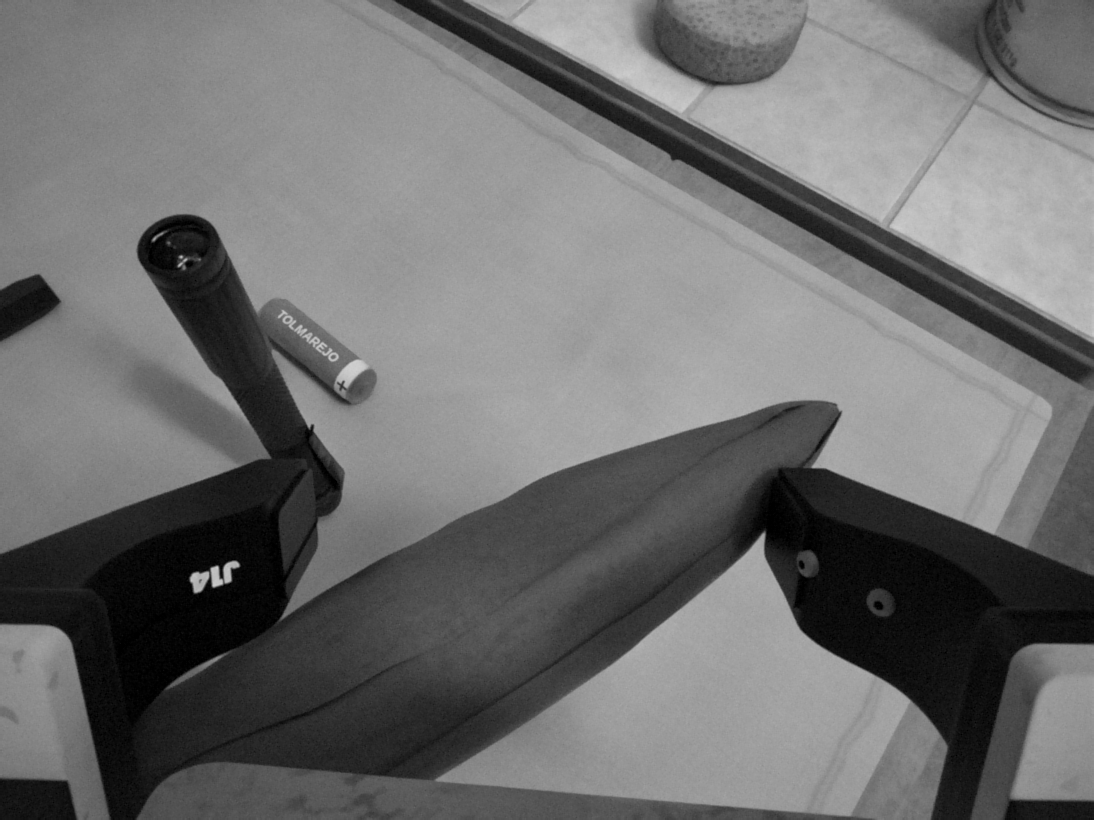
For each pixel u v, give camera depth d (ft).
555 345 1.004
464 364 0.986
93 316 0.994
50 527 0.870
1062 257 1.106
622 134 1.178
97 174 1.098
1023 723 0.217
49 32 1.224
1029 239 1.119
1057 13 1.145
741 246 1.088
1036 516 0.929
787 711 0.817
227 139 1.136
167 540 0.357
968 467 0.951
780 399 0.982
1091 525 3.967
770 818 0.169
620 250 1.077
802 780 0.788
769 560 0.459
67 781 0.225
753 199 1.223
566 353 1.000
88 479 0.897
